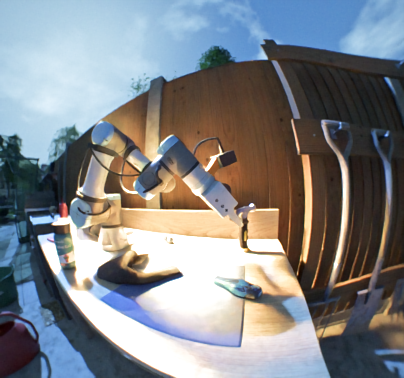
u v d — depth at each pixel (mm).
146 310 179
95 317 132
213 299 212
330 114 419
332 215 452
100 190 363
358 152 272
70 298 159
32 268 864
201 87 697
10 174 7285
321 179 378
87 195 327
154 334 128
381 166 267
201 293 232
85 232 627
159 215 696
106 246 426
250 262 339
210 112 686
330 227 454
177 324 153
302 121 379
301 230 523
